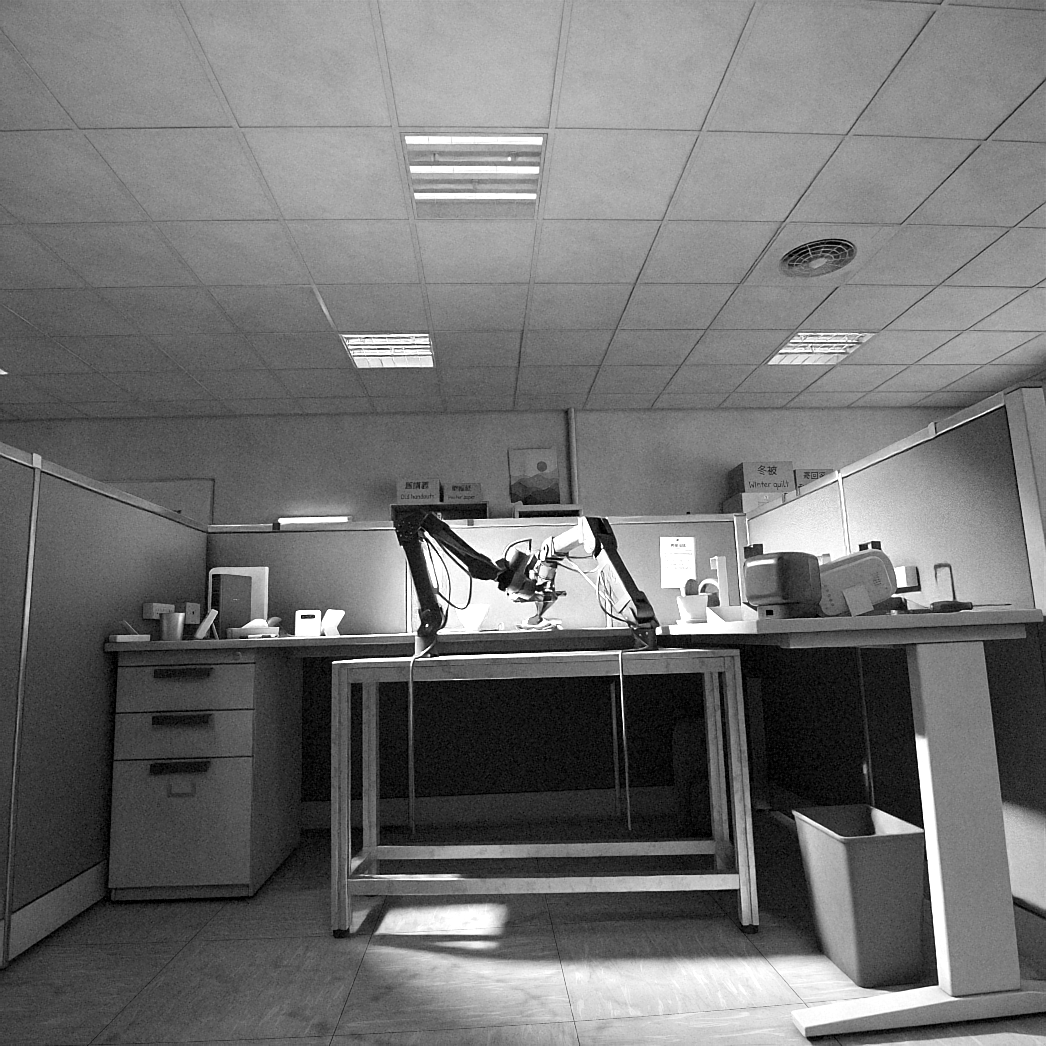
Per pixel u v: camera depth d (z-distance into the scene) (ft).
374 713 6.620
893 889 4.466
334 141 8.724
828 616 4.525
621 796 8.755
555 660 5.717
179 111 8.093
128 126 8.285
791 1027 4.010
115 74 7.494
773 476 18.382
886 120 8.612
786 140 8.958
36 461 5.467
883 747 6.225
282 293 12.555
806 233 11.101
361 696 8.773
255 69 7.535
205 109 8.084
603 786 8.760
